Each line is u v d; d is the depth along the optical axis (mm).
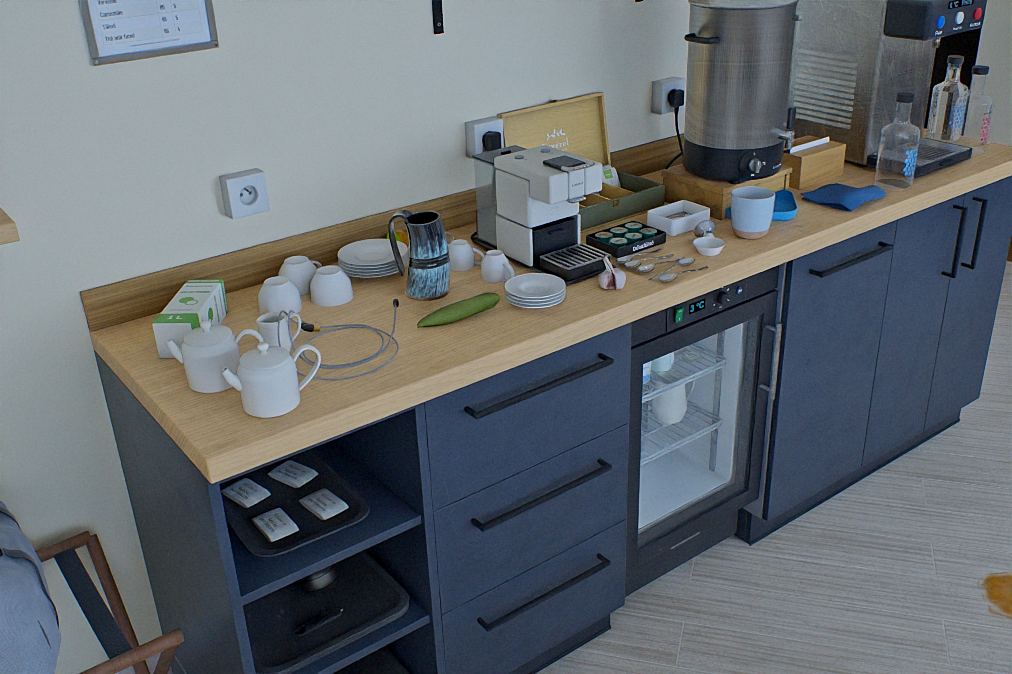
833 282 2419
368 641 1918
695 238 2268
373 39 2111
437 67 2228
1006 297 4036
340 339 1870
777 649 2351
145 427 1796
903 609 2455
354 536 1822
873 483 2930
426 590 1955
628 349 2049
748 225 2219
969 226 2727
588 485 2120
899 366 2757
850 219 2340
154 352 1850
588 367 1944
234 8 1914
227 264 2062
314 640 1906
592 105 2525
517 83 2374
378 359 1792
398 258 2027
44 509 2025
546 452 2005
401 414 1812
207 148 1975
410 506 1899
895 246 2533
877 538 2703
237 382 1605
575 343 1948
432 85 2236
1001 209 2804
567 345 1905
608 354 2017
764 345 2375
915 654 2321
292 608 1988
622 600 2339
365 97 2146
